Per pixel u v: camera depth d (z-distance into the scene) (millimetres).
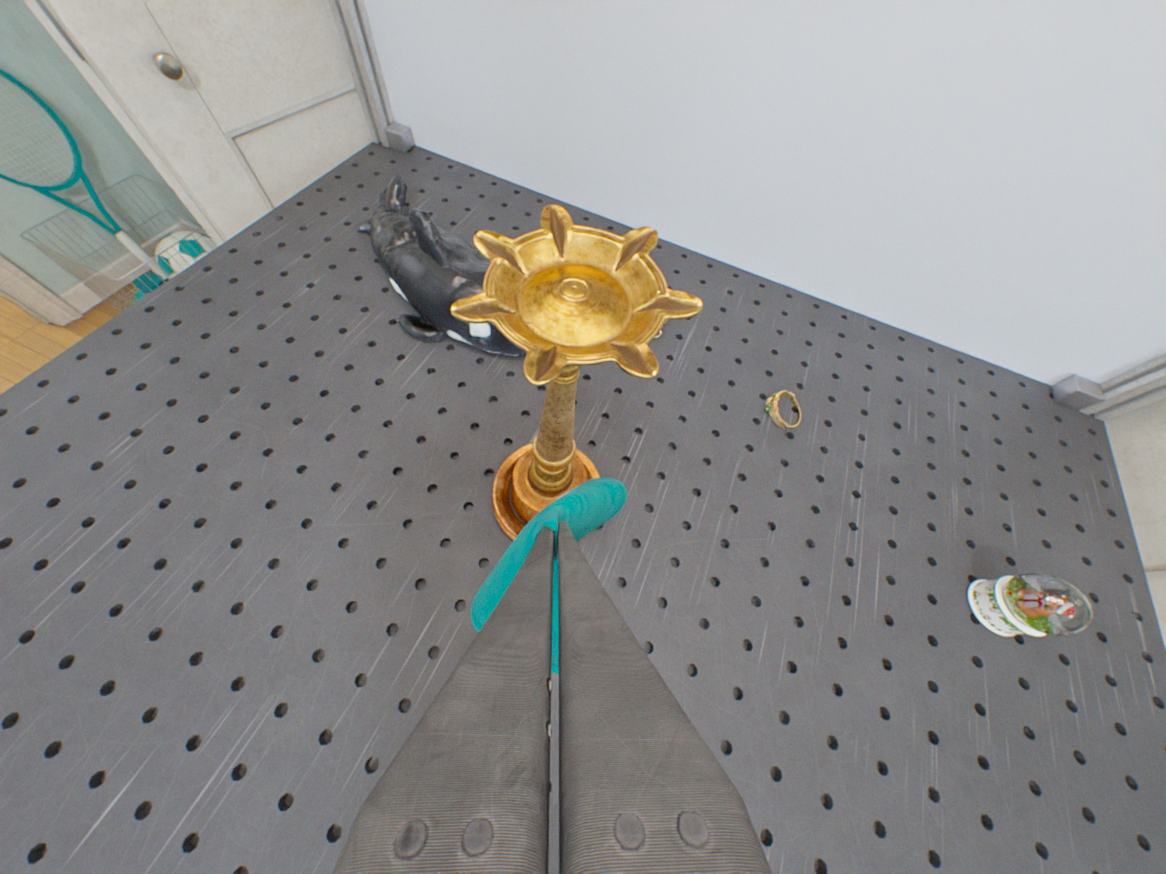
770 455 570
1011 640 480
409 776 67
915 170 546
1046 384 692
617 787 65
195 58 608
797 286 741
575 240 227
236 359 560
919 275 643
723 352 655
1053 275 573
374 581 443
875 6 451
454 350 604
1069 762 426
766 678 436
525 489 436
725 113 584
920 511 551
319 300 624
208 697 382
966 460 599
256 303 610
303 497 479
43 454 474
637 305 214
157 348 556
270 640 408
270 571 438
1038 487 589
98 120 1332
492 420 553
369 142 905
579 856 57
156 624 405
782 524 522
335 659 406
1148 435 666
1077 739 437
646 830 60
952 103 484
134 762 356
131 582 421
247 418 520
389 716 388
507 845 58
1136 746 439
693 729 77
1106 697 460
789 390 630
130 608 410
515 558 191
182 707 377
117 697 376
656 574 476
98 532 440
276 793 355
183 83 611
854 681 443
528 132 726
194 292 608
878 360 680
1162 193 471
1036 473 600
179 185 695
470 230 737
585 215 791
